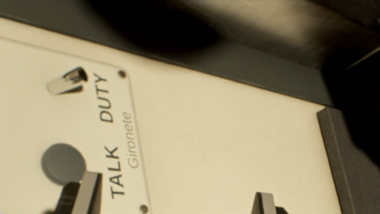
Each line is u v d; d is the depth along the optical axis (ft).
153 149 1.369
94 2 1.374
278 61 1.815
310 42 1.779
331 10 1.650
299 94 1.833
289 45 1.771
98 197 0.753
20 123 1.025
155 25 1.490
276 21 1.637
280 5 1.571
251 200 1.541
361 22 1.752
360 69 2.010
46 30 1.274
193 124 1.488
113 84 1.200
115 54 1.387
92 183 0.741
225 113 1.587
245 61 1.699
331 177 1.830
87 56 1.327
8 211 0.960
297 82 1.848
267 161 1.641
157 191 1.334
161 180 1.354
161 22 1.509
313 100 1.878
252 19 1.605
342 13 1.687
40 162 1.026
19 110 1.033
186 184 1.403
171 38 1.515
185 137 1.453
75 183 0.756
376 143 1.951
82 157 1.066
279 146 1.701
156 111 1.416
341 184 1.798
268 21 1.629
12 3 1.217
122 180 1.134
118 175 1.130
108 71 1.202
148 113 1.396
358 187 1.818
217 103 1.578
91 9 1.360
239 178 1.538
